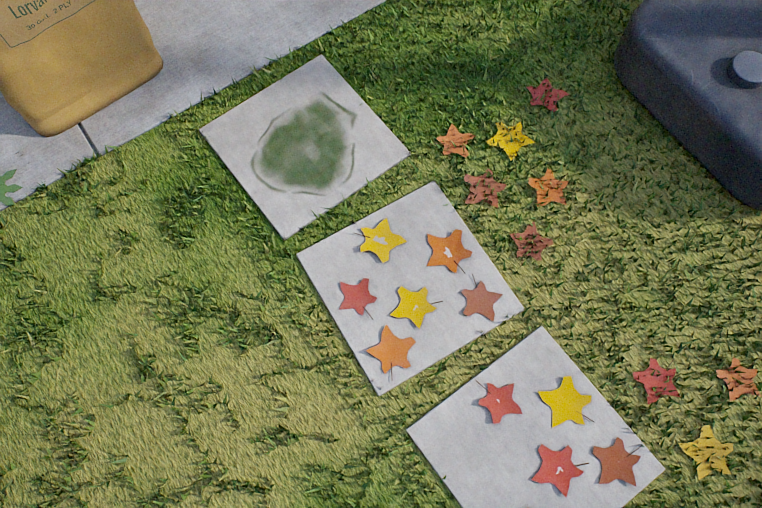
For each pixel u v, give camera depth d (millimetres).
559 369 1482
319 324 1532
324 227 1616
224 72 1791
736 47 1582
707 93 1536
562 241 1604
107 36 1585
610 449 1415
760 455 1420
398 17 1863
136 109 1748
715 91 1536
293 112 1737
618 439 1420
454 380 1483
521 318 1536
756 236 1610
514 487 1390
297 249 1601
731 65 1540
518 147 1696
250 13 1866
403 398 1468
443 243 1596
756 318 1534
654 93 1648
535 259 1577
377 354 1492
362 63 1805
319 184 1657
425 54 1816
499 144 1699
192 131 1727
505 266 1574
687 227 1620
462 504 1377
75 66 1600
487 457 1412
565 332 1523
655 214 1633
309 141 1703
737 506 1382
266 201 1640
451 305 1539
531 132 1722
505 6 1862
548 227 1609
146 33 1665
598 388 1475
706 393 1470
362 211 1639
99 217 1625
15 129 1727
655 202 1646
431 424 1438
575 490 1387
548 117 1739
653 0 1639
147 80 1773
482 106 1752
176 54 1814
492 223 1626
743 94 1532
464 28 1849
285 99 1752
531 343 1504
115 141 1712
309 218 1623
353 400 1467
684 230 1617
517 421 1440
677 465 1413
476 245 1594
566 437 1427
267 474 1390
